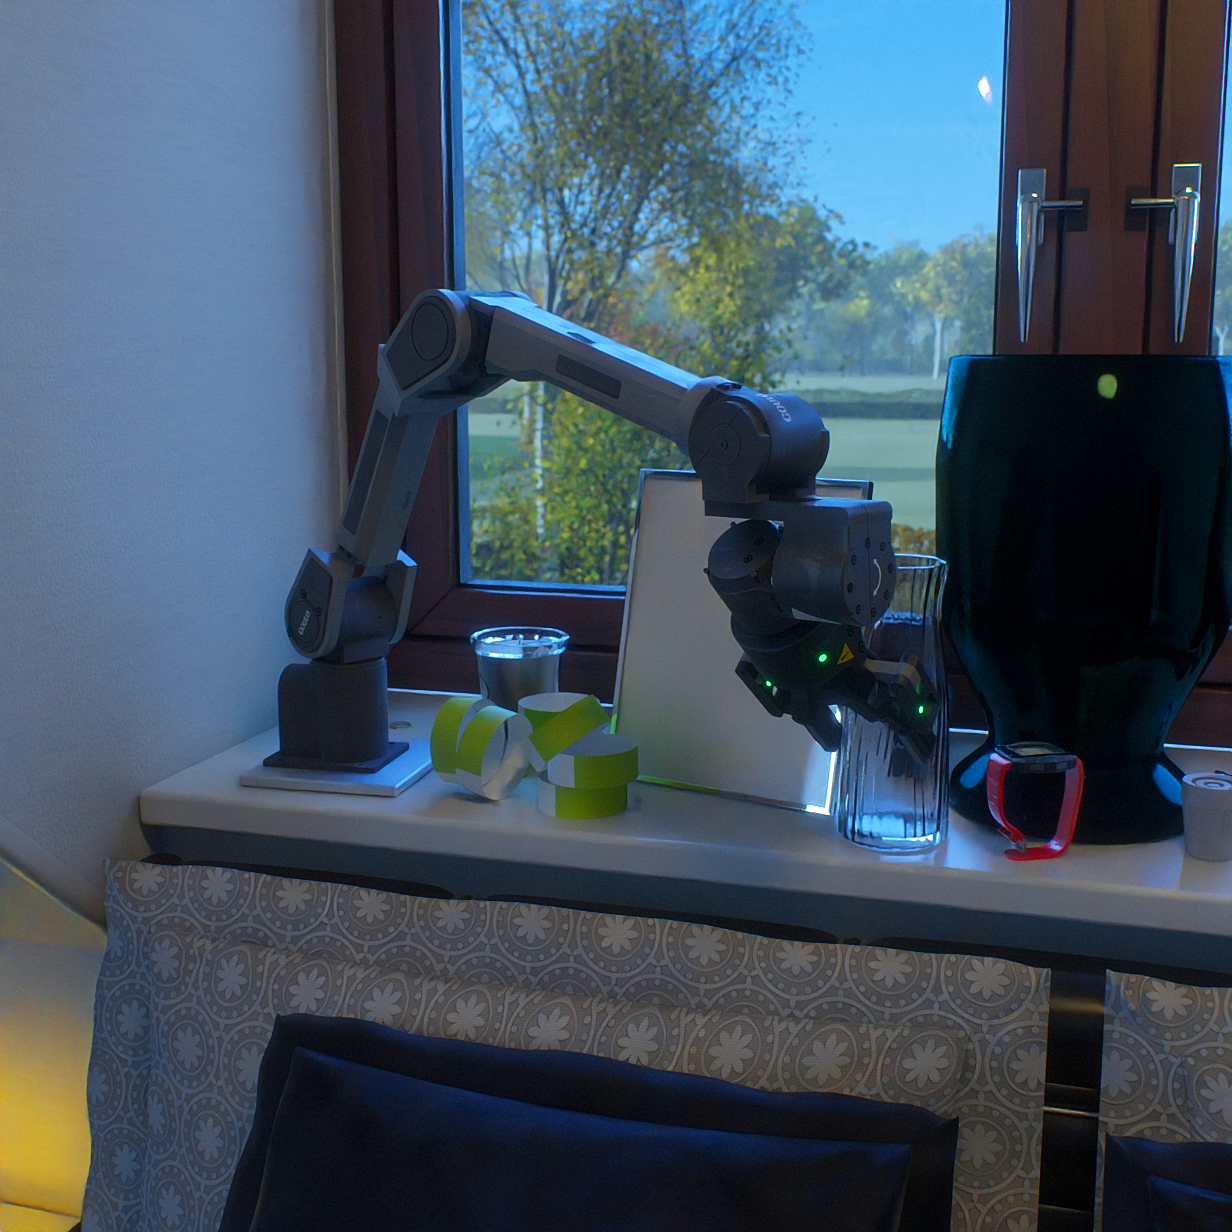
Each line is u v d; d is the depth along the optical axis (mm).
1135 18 1285
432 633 1578
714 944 1000
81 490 1155
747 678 1076
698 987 999
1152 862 1065
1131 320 1323
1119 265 1319
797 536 919
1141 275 1315
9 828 1091
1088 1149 989
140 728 1241
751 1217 830
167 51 1234
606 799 1164
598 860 1127
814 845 1101
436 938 1055
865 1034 956
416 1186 873
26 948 1340
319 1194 890
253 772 1253
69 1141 1359
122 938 1123
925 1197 847
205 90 1288
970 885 1048
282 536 1446
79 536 1155
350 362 1544
